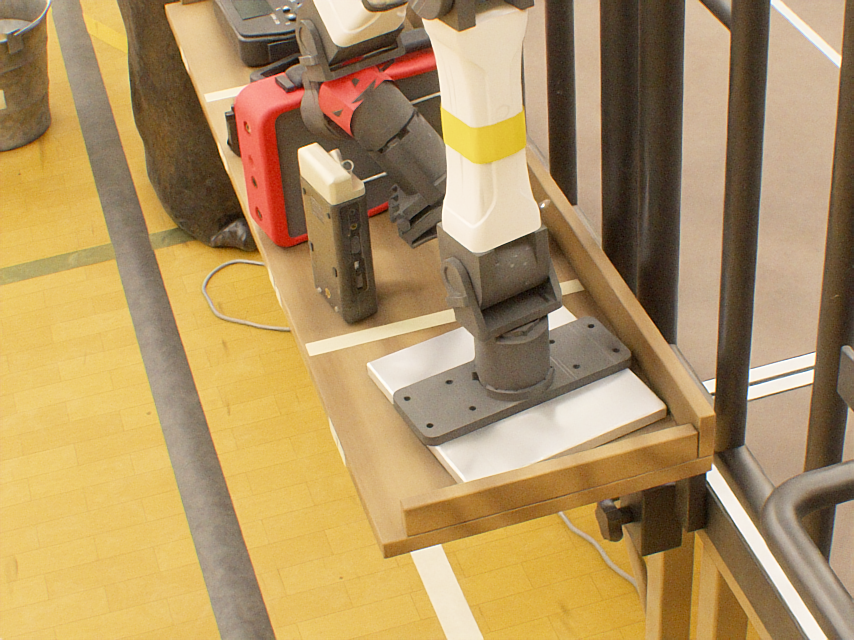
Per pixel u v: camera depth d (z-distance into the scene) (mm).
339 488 2748
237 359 3036
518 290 1350
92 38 4088
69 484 2793
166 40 3067
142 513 2726
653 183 1408
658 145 1383
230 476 2786
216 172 3231
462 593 2543
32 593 2593
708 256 1841
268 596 2563
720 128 2052
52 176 3582
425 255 1596
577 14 2314
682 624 1928
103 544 2673
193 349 3067
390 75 1573
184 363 3032
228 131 1743
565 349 1431
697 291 1791
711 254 1843
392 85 1445
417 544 1304
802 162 1981
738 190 1242
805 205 1908
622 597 2517
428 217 1465
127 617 2543
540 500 1318
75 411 2945
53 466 2831
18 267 3313
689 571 1876
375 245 1614
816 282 1791
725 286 1301
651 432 1376
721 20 1190
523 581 2556
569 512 2670
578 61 2207
